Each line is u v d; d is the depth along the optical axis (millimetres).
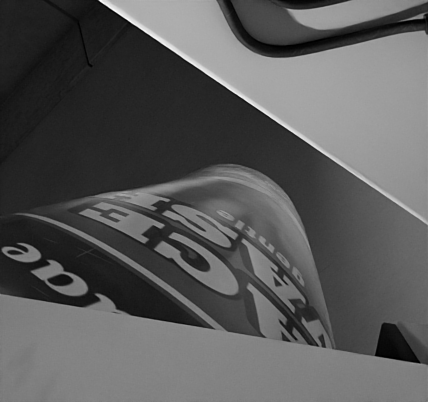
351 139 513
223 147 1033
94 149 1214
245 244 141
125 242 121
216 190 161
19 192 1306
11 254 105
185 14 437
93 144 1221
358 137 513
